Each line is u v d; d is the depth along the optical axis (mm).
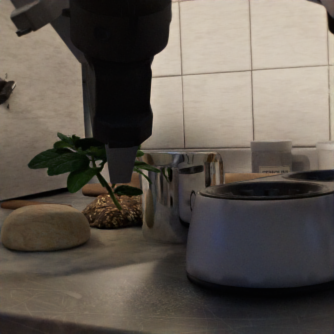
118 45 496
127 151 575
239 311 458
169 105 1256
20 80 1113
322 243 491
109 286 542
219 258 501
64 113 1237
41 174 1171
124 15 478
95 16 482
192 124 1238
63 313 469
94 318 455
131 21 481
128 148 573
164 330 424
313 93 1123
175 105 1250
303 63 1125
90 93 565
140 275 576
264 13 1148
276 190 596
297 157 1055
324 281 490
